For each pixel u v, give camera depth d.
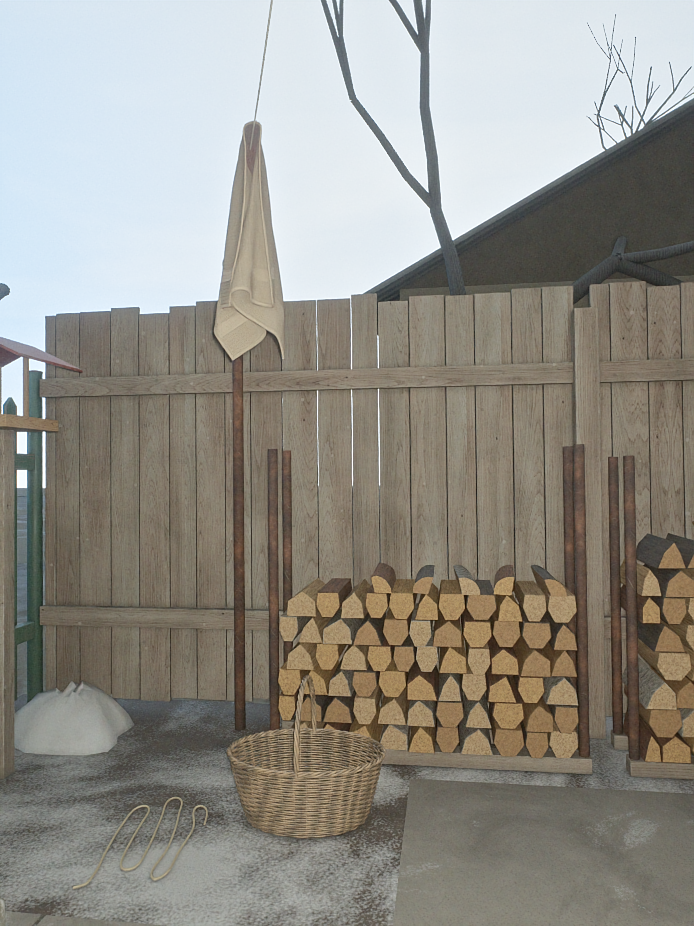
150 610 2.882
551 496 2.698
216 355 2.904
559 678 2.298
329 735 2.150
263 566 2.858
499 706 2.304
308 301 2.851
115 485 2.957
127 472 2.951
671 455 2.637
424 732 2.329
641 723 2.353
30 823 1.991
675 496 2.632
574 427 2.641
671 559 2.228
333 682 2.380
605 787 2.179
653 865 1.748
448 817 1.999
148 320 2.950
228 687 2.869
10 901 1.628
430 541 2.762
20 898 1.640
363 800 1.915
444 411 2.763
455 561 2.746
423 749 2.329
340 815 1.886
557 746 2.279
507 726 2.299
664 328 2.649
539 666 2.277
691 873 1.712
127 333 2.962
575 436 2.623
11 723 2.327
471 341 2.753
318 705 2.383
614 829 1.924
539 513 2.703
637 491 2.652
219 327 1.694
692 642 2.222
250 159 1.708
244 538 2.872
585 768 2.269
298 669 2.388
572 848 1.830
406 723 2.355
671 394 2.641
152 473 2.934
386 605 2.363
